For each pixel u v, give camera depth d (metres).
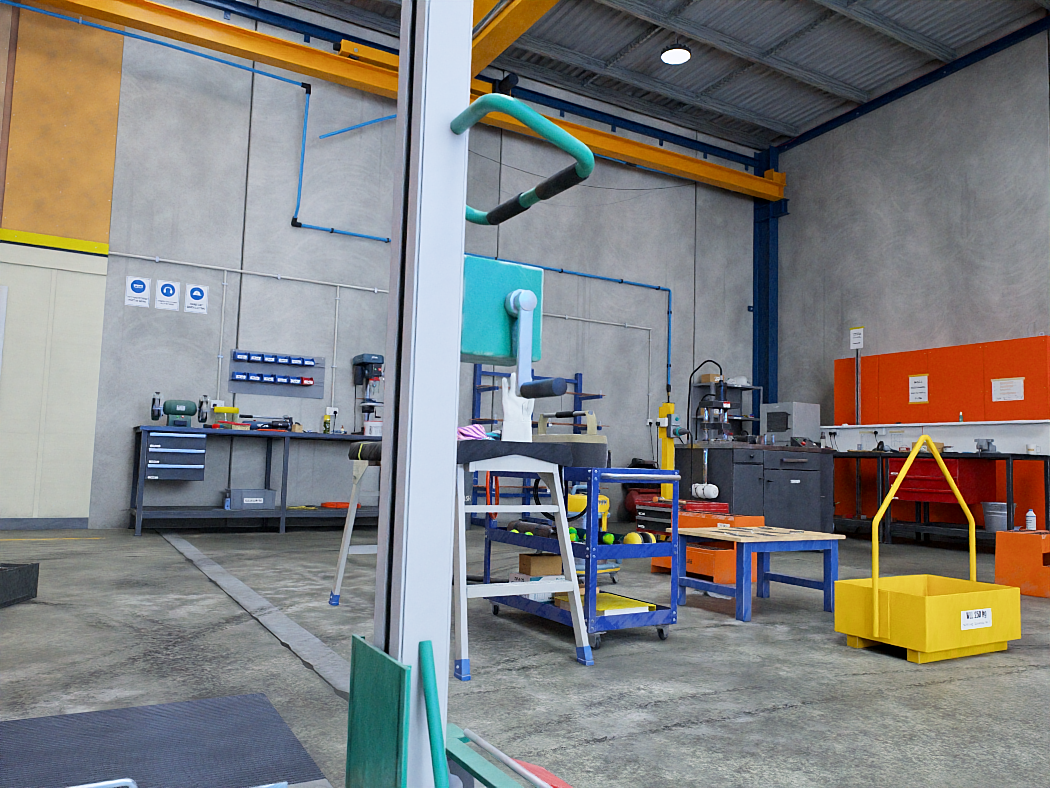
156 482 7.175
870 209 9.814
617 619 3.004
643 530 6.431
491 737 1.987
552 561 3.532
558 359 9.436
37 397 6.748
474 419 8.557
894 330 9.416
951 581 3.415
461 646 2.523
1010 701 2.446
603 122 9.948
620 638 3.169
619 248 9.990
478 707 2.225
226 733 1.931
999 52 8.549
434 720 1.127
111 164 7.137
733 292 10.950
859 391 9.128
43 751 1.780
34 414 6.731
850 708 2.323
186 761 1.749
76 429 6.881
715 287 10.784
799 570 5.507
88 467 6.911
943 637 2.902
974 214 8.668
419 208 1.220
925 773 1.835
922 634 2.869
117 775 1.661
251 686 2.360
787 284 10.877
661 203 10.381
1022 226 8.218
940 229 8.999
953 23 8.468
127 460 7.067
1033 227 8.123
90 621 3.184
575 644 3.039
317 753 1.844
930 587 3.495
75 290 6.935
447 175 1.242
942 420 8.348
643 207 10.224
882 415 8.965
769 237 10.940
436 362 1.215
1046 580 4.591
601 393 9.725
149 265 7.245
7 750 1.779
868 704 2.369
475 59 7.250
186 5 7.533
